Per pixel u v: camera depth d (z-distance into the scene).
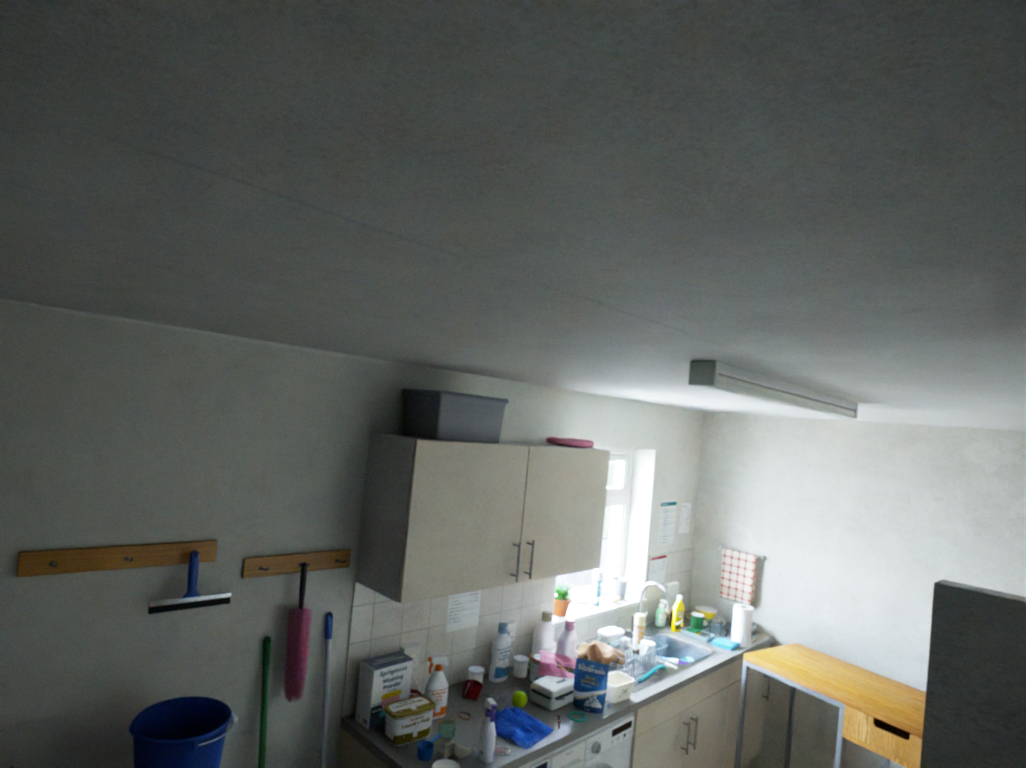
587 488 2.943
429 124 0.418
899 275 0.657
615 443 3.647
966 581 3.222
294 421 2.218
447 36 0.317
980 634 0.741
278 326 1.673
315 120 0.427
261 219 0.678
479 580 2.457
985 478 3.213
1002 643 0.723
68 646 1.740
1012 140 0.360
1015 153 0.375
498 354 1.861
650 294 0.868
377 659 2.411
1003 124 0.344
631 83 0.345
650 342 1.323
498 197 0.545
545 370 2.262
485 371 2.584
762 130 0.382
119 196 0.639
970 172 0.407
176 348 1.929
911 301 0.761
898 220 0.504
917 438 3.458
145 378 1.869
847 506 3.682
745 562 4.029
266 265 0.914
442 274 0.867
